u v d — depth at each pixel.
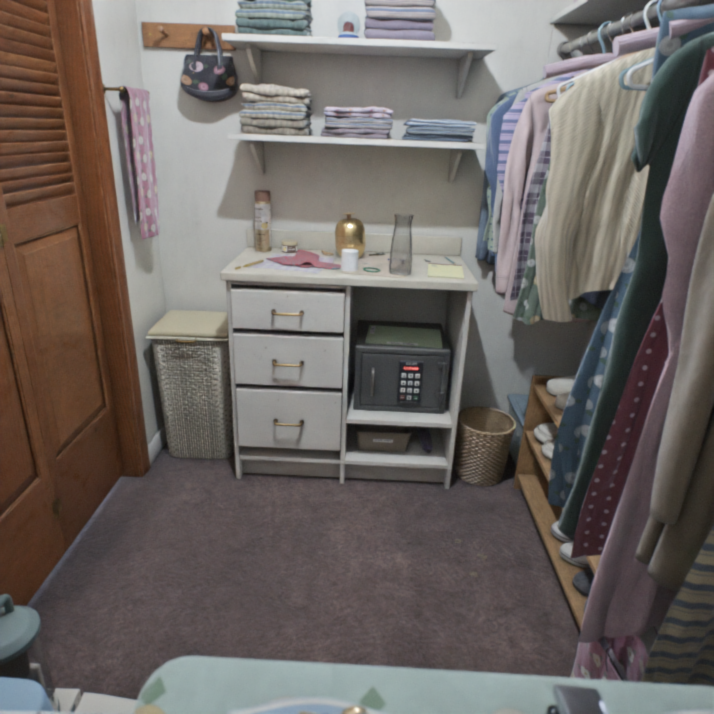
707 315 0.702
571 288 1.466
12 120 1.465
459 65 2.047
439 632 1.613
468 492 2.246
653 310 1.024
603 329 1.106
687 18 0.887
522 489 2.170
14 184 1.486
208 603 1.680
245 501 2.140
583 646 1.378
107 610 1.644
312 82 2.103
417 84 2.095
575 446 1.209
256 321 1.993
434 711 0.453
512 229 1.790
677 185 0.755
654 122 0.894
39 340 1.628
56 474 1.746
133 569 1.797
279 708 0.448
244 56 2.076
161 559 1.842
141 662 1.490
